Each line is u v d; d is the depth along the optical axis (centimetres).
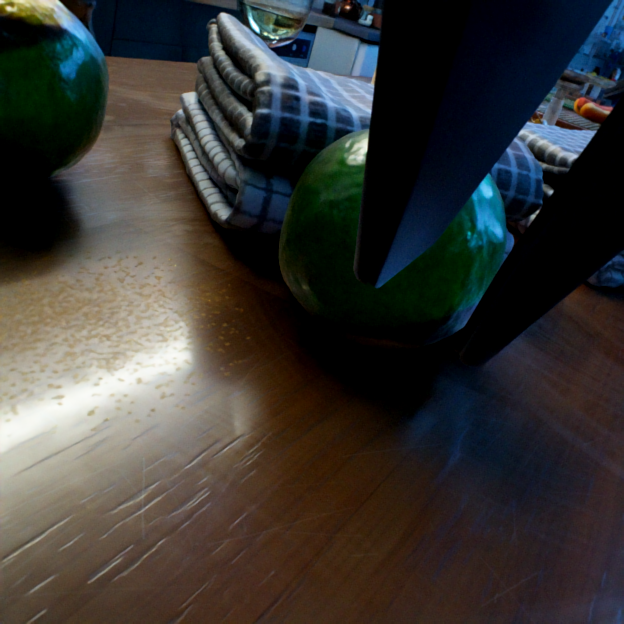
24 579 12.1
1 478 13.9
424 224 6.4
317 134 25.6
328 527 15.3
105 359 18.6
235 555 13.9
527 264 5.0
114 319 20.6
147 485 14.9
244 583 13.3
